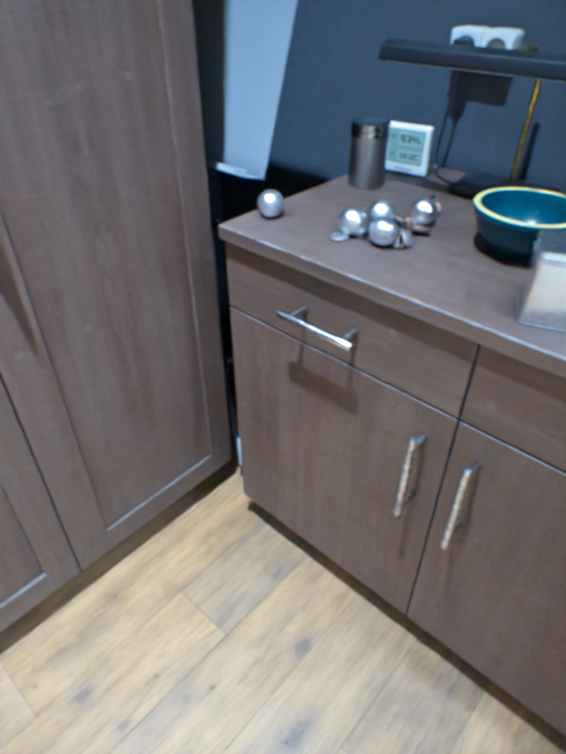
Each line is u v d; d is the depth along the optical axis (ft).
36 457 2.970
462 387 2.269
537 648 2.701
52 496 3.174
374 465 2.913
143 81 2.552
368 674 3.375
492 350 2.088
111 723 3.159
